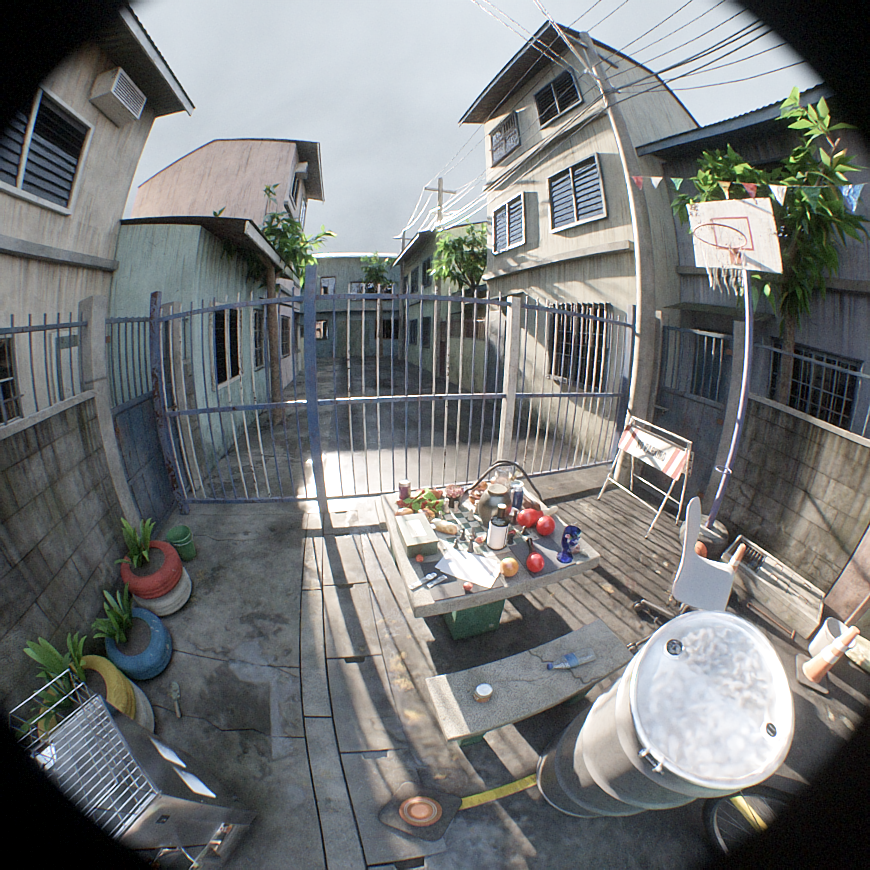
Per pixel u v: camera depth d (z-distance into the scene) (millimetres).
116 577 1073
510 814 403
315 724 871
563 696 762
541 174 4177
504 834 305
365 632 1533
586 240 3665
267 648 1275
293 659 1249
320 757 682
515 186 5066
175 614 1247
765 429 1566
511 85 3533
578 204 3579
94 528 981
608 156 2613
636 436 2706
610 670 825
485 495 1414
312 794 457
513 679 884
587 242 3657
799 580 844
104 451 1241
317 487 2677
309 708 960
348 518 2710
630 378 3330
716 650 431
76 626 484
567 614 1630
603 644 972
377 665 1309
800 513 1058
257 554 2071
